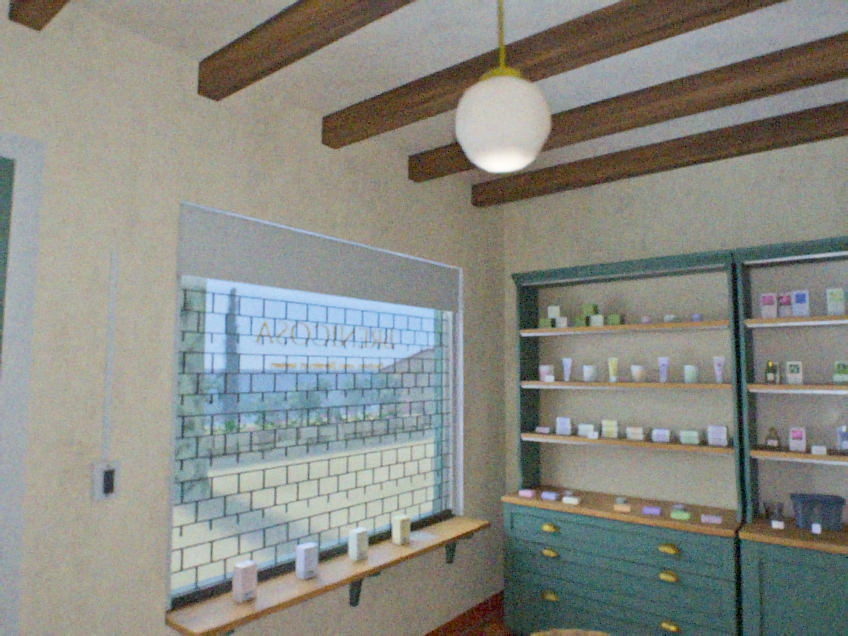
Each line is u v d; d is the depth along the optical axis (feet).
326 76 7.440
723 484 9.651
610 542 9.422
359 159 9.254
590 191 11.601
